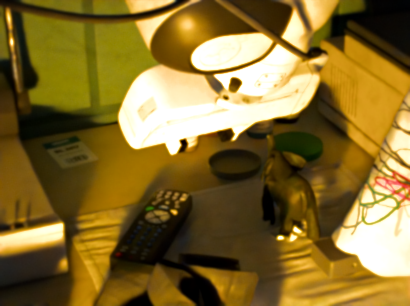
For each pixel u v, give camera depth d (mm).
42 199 1053
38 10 507
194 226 1115
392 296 997
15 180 1094
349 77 1287
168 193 1155
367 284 1017
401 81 1162
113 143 1333
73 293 1009
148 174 1249
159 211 1116
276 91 822
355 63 1269
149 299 952
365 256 1008
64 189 1215
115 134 1359
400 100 1173
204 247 1069
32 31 1289
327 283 1020
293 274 1037
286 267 1049
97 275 1038
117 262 1028
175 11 665
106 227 1129
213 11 664
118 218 1147
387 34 1209
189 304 852
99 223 1137
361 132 1292
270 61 773
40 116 1352
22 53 1298
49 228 1000
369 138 1274
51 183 1230
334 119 1357
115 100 1386
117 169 1263
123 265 972
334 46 1324
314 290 1009
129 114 844
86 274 1041
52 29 1299
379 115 1230
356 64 1266
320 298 996
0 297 1002
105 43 1340
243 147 1317
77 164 1275
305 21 731
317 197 1188
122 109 855
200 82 837
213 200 1184
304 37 760
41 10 509
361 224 1009
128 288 946
